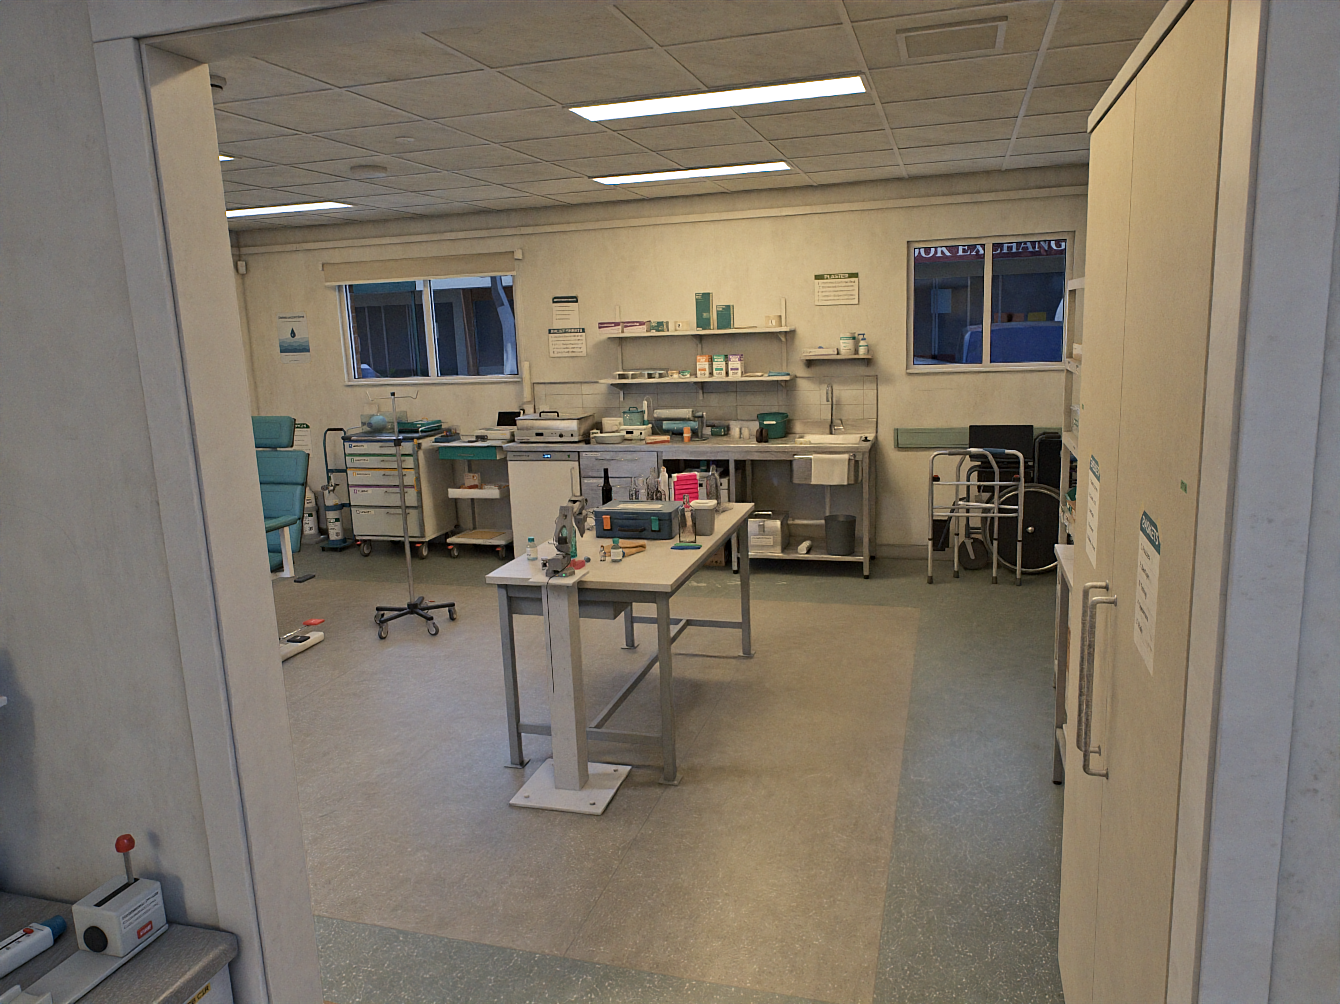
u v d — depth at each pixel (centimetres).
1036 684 438.6
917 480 657.8
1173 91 123.5
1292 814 93.2
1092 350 193.3
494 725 417.8
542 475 676.6
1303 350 84.4
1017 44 315.4
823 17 278.2
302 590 650.9
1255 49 82.7
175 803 136.5
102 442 127.7
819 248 647.2
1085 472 200.8
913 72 347.1
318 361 779.0
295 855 142.7
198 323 122.9
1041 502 606.2
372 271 740.5
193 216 121.8
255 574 133.6
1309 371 84.6
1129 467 150.4
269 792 137.0
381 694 458.8
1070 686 220.5
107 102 115.8
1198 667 98.6
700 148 481.3
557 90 352.5
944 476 652.0
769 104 390.1
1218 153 101.7
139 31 112.6
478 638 535.5
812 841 315.7
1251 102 83.6
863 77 345.2
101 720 137.6
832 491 676.5
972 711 412.1
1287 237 83.2
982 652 482.0
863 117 423.9
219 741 130.2
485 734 409.0
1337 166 81.1
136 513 128.3
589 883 297.2
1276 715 90.8
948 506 596.1
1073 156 561.8
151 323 120.1
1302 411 85.4
